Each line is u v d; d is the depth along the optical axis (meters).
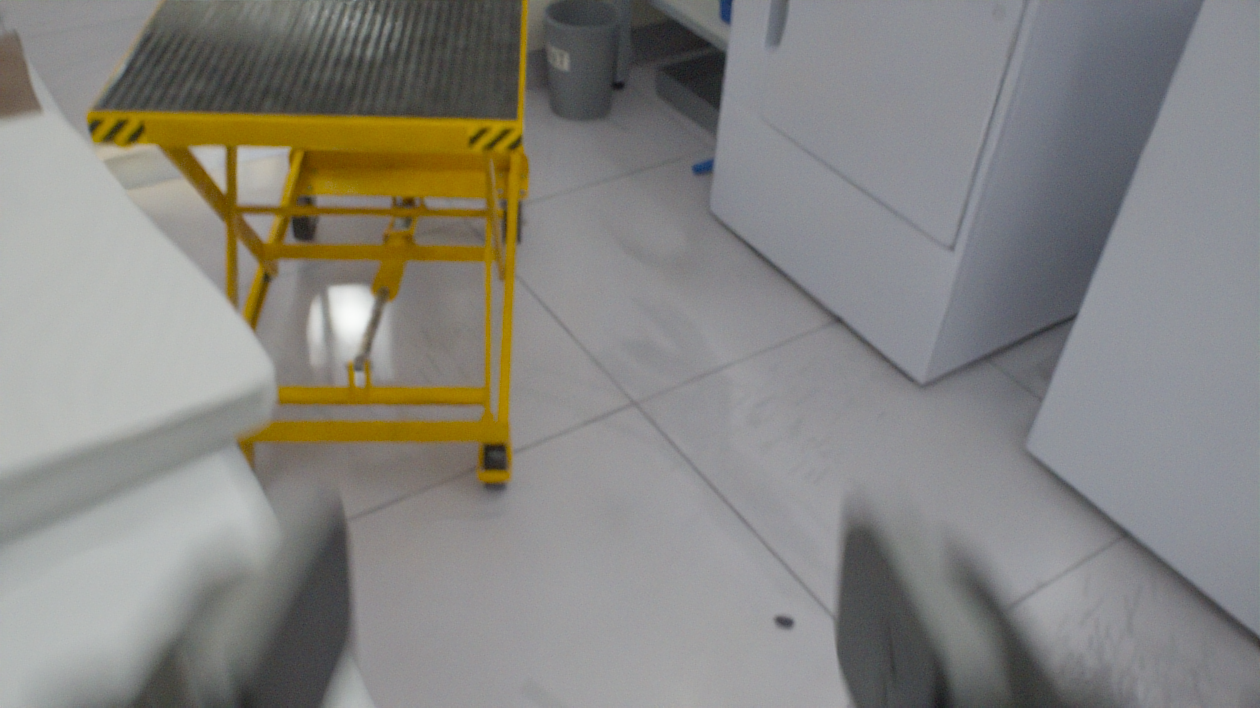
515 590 1.504
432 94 1.238
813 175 1.907
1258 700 1.439
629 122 2.519
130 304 0.533
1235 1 1.237
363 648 1.420
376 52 1.311
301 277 2.007
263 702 0.098
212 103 1.195
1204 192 1.340
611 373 1.856
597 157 2.392
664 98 2.600
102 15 2.782
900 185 1.731
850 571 0.129
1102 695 0.091
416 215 1.546
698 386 1.844
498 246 1.654
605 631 1.462
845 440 1.765
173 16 1.352
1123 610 1.538
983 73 1.526
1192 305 1.403
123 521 0.482
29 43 2.643
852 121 1.776
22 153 0.627
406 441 1.555
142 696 0.086
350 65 1.282
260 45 1.306
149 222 0.587
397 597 1.484
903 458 1.742
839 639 0.134
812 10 1.773
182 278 0.552
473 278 2.035
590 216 2.215
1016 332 1.930
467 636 1.443
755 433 1.766
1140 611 1.539
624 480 1.671
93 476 0.475
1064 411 1.636
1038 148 1.625
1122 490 1.591
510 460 1.597
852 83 1.749
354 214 1.539
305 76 1.253
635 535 1.590
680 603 1.503
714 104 2.601
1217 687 1.451
